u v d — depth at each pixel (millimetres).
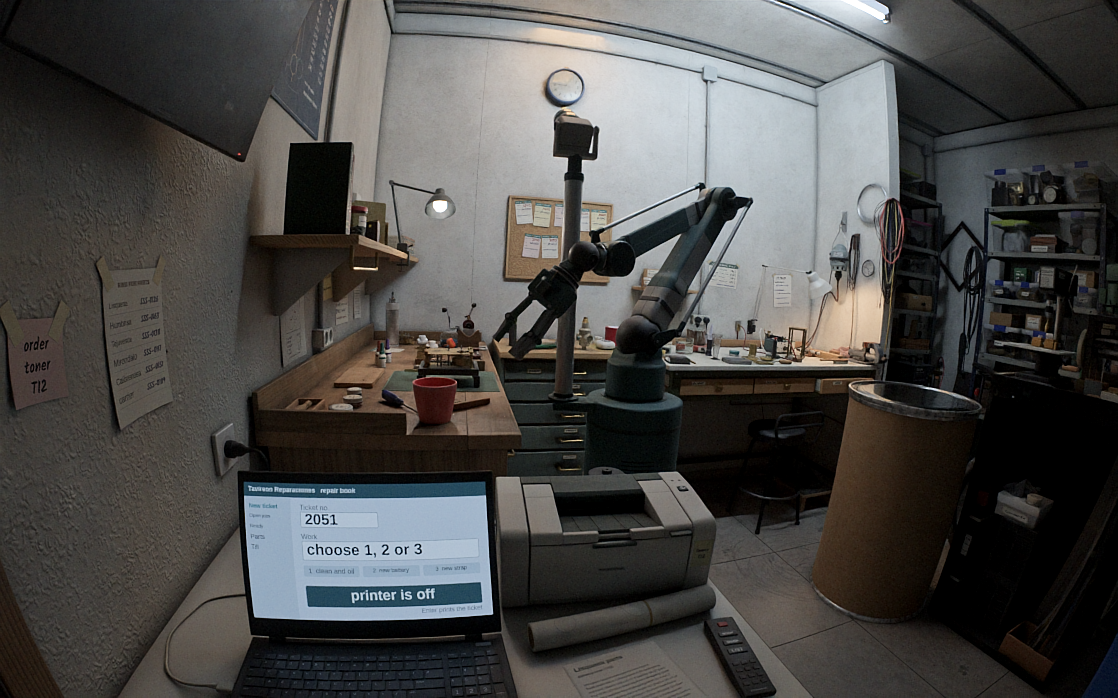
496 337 1274
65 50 223
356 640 552
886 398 1577
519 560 679
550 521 714
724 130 2725
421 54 2262
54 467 333
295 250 1059
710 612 695
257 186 909
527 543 677
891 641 1401
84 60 252
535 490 799
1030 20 1316
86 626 331
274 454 972
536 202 2533
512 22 2339
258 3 496
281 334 1131
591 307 2707
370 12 1662
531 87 2431
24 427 291
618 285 2723
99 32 253
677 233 1519
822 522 2427
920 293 3327
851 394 1736
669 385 2181
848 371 2407
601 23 2361
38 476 305
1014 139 2411
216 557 690
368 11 1626
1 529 238
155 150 508
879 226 2308
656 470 1354
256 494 549
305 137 1184
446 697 479
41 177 294
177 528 592
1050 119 2079
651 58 2527
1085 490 1185
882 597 1520
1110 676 538
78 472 375
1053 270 1205
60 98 293
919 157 3144
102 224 417
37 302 313
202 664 447
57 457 340
